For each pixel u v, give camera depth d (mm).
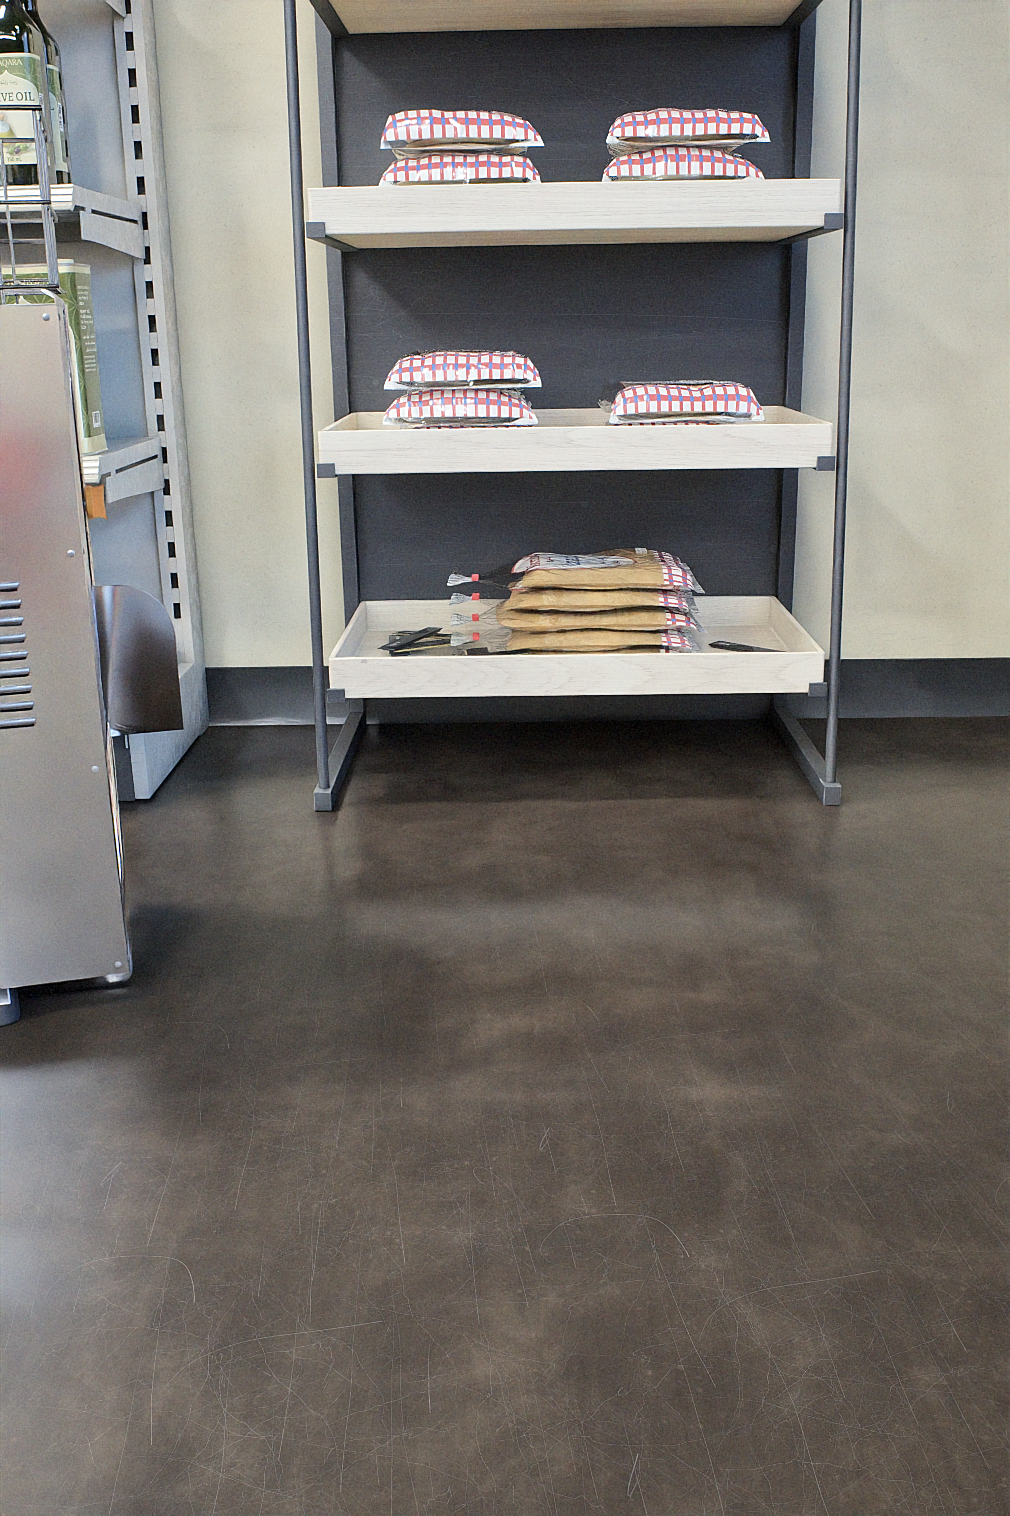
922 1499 790
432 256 2126
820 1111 1189
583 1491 803
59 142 1823
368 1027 1346
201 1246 1027
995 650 2318
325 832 1863
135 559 2230
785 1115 1184
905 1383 879
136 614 1425
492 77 2045
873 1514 781
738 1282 978
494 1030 1336
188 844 1828
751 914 1584
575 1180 1100
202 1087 1244
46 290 1158
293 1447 838
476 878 1701
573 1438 842
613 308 2146
